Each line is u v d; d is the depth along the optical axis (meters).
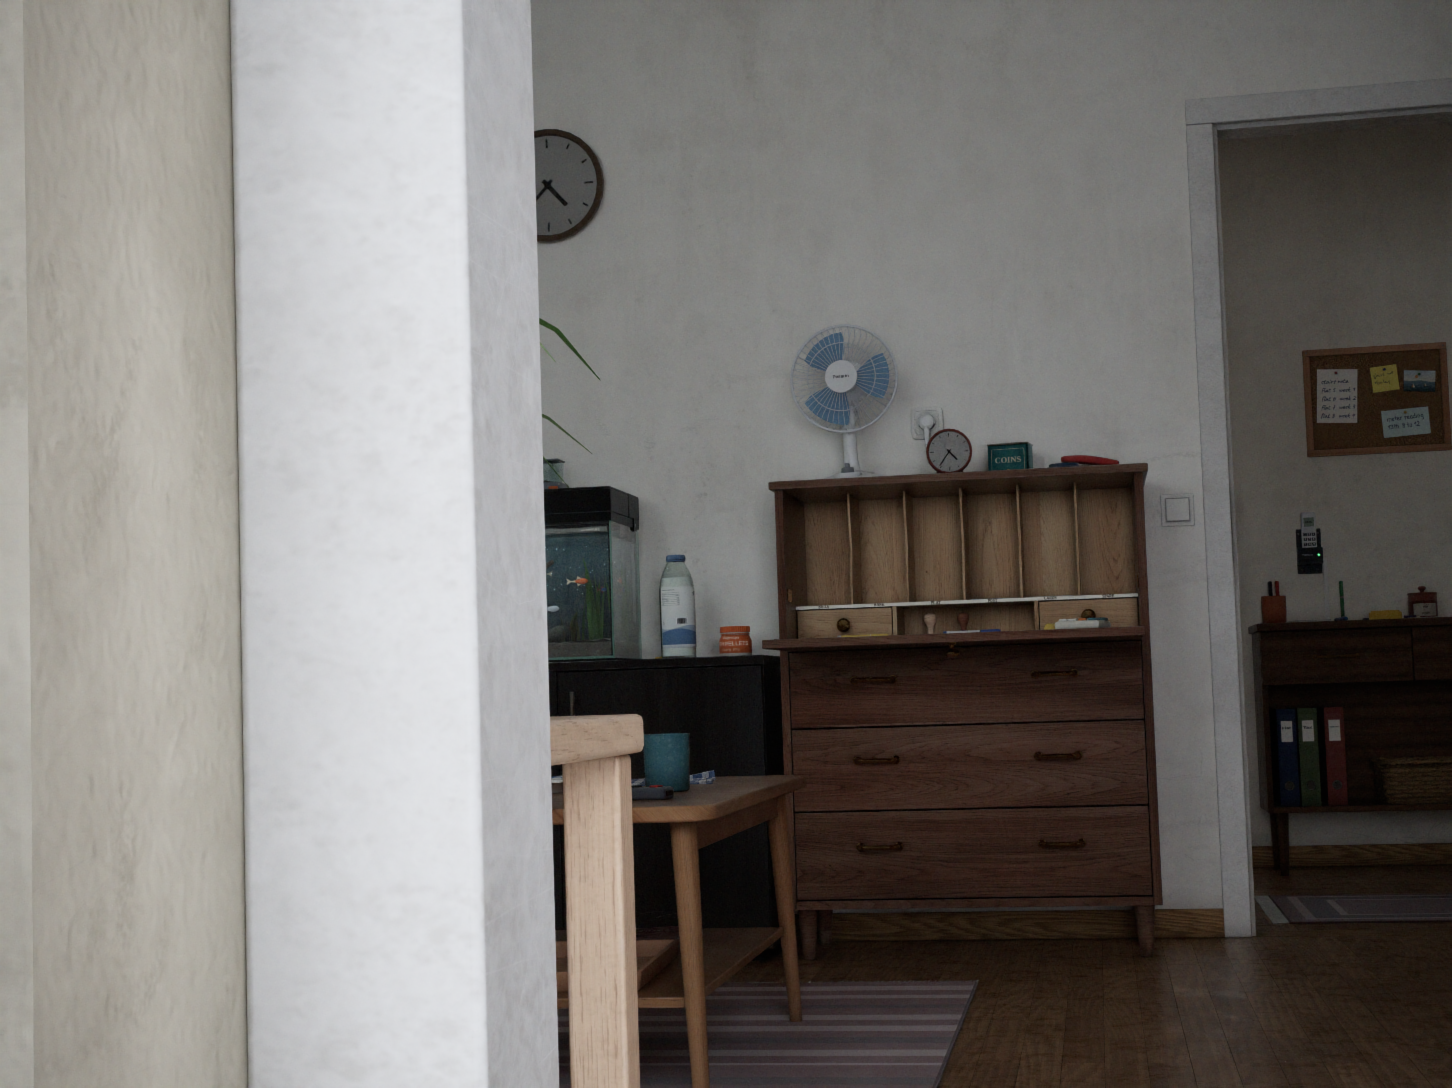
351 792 0.501
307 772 0.503
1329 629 6.610
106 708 0.440
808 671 4.920
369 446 0.505
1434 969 4.438
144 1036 0.451
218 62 0.513
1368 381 6.968
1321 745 6.716
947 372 5.300
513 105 0.553
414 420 0.504
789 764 4.913
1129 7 5.275
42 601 0.415
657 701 4.958
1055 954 4.871
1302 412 7.011
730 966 3.406
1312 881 6.418
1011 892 4.807
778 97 5.421
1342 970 4.463
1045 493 5.215
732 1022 3.974
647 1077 3.429
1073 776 4.798
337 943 0.499
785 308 5.384
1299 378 7.019
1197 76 5.235
